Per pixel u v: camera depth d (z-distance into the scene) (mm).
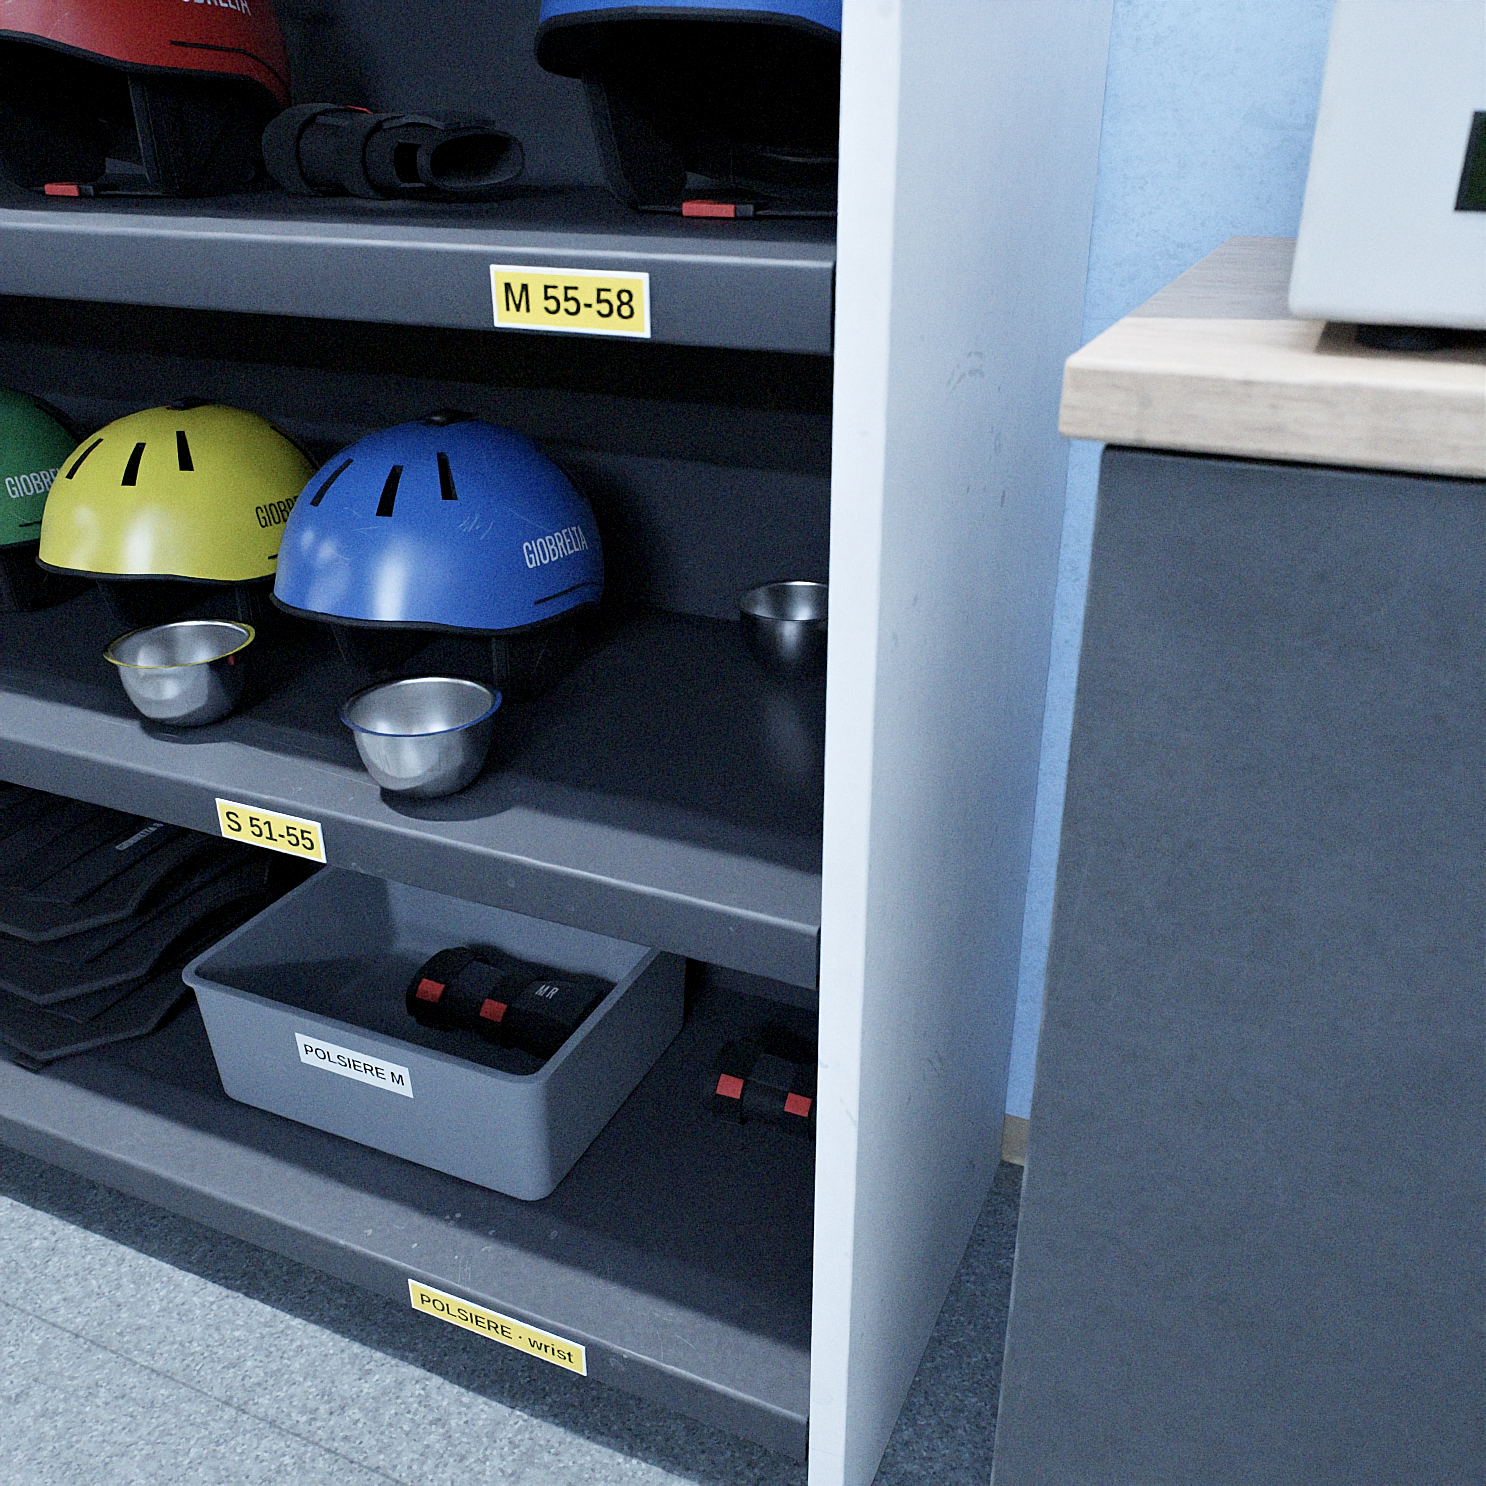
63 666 1075
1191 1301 659
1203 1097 612
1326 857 545
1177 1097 617
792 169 897
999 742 948
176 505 999
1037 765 1100
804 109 886
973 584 802
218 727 972
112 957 1246
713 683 1042
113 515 992
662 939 783
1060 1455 735
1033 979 1195
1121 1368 694
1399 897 540
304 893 1252
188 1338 1105
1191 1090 613
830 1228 813
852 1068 757
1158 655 541
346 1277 1052
